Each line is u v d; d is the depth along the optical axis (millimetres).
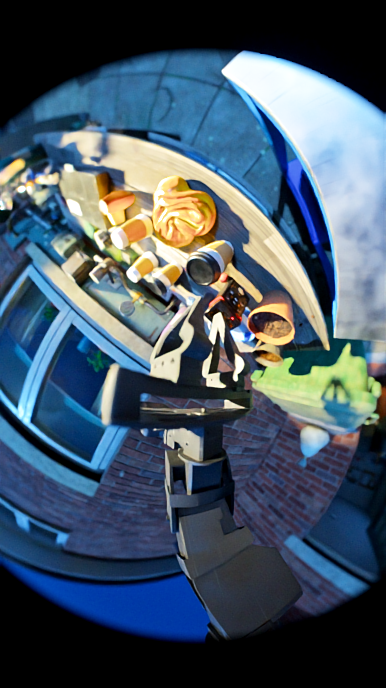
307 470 524
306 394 309
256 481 791
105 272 328
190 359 70
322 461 477
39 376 291
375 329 83
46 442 236
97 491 284
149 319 533
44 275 294
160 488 475
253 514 480
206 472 59
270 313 202
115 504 304
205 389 78
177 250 261
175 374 61
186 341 65
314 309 186
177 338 104
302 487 433
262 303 214
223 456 66
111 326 438
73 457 307
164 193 101
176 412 82
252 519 435
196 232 161
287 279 180
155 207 128
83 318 462
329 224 56
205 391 73
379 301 57
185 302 489
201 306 107
